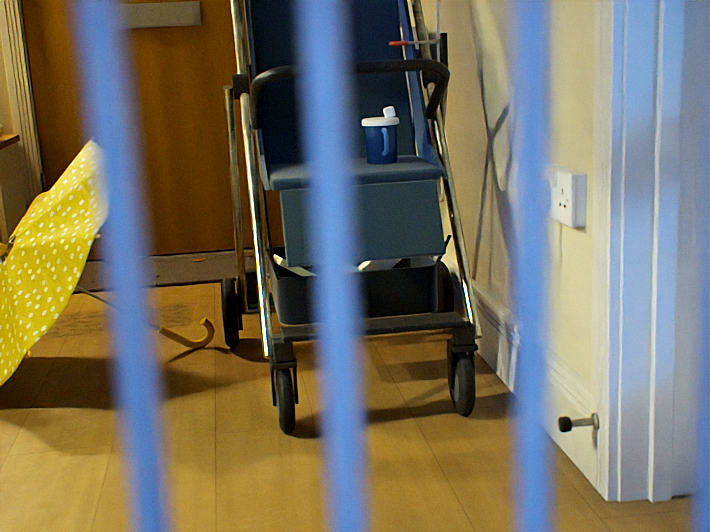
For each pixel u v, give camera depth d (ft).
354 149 6.830
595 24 4.616
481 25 6.779
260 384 6.908
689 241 4.693
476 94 7.048
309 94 0.907
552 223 5.628
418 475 5.356
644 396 4.843
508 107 6.300
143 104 10.911
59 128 10.841
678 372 4.840
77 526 4.984
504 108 6.389
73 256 6.363
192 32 10.815
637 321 4.748
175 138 11.042
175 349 7.810
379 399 6.507
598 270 4.825
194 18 10.773
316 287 6.348
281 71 5.728
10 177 10.212
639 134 4.539
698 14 4.452
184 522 4.964
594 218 4.816
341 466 0.983
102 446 5.970
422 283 6.445
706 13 4.457
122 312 0.917
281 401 5.807
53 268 6.496
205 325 7.703
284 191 5.964
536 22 0.909
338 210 0.923
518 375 1.001
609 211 4.627
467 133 7.391
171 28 10.775
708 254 0.998
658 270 4.661
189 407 6.538
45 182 10.925
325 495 5.177
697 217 4.672
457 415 6.169
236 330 7.554
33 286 6.561
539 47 0.916
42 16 10.562
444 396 6.503
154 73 10.854
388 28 7.088
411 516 4.905
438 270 7.810
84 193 6.791
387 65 5.802
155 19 10.707
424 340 7.718
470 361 6.028
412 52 6.811
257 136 6.549
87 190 6.787
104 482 5.472
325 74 0.892
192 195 11.211
